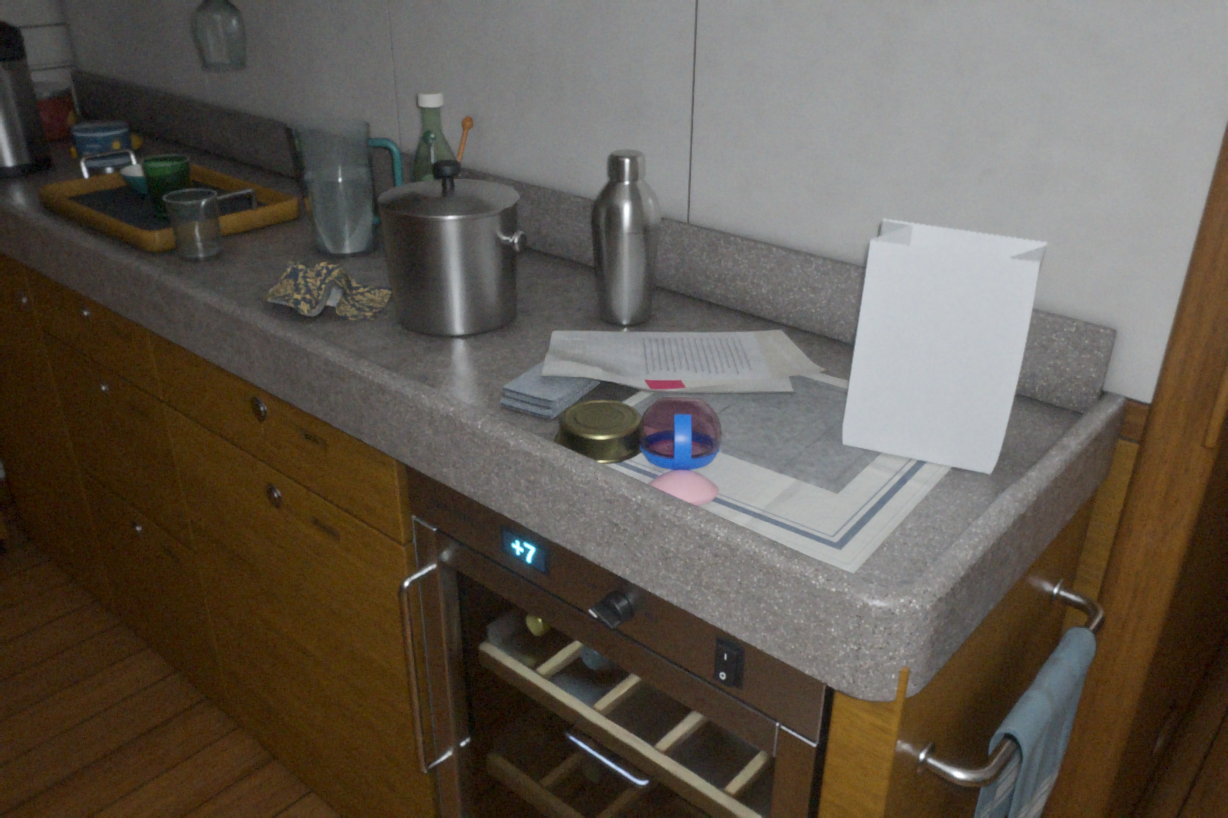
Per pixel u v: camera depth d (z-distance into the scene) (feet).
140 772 6.026
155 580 6.138
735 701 3.046
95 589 7.032
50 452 6.639
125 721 6.392
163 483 5.506
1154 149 3.216
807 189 4.084
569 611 3.445
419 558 3.983
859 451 3.330
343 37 5.689
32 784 5.939
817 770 2.960
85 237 4.991
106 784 5.944
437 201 4.005
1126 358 3.492
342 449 4.088
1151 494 3.569
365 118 5.808
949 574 2.598
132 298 4.783
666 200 4.576
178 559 5.741
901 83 3.681
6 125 6.256
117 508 6.145
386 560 4.163
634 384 3.725
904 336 3.029
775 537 2.908
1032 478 3.023
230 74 6.577
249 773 6.027
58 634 7.125
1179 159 3.180
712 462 3.285
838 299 4.102
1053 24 3.285
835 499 3.093
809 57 3.883
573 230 4.949
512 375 3.859
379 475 3.967
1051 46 3.311
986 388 3.047
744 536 2.739
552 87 4.793
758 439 3.397
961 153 3.625
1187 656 5.169
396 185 5.001
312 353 3.860
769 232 4.273
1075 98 3.317
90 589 7.112
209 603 5.670
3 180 6.307
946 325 2.960
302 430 4.245
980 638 3.046
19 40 6.229
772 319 4.350
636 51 4.404
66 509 6.838
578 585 3.361
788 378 3.815
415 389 3.523
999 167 3.554
